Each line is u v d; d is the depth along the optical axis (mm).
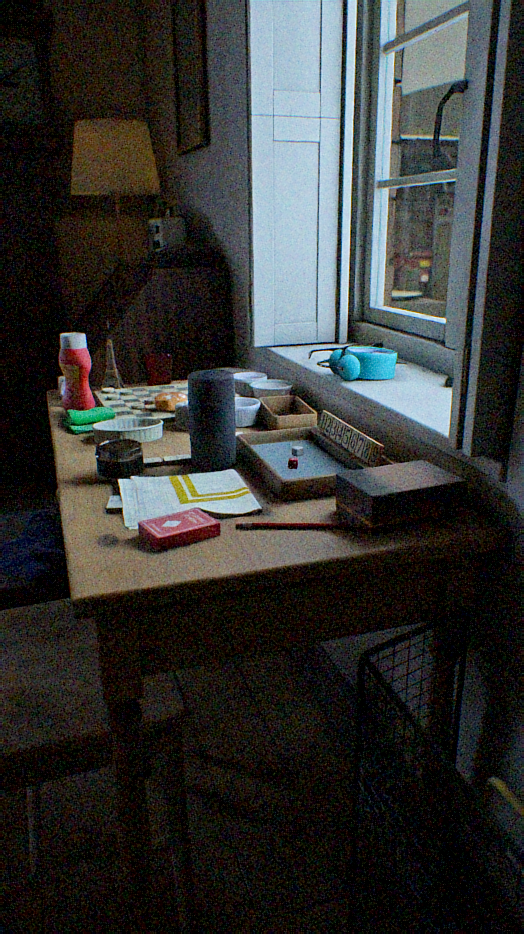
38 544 1544
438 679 1057
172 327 2169
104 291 2792
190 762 1571
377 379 1471
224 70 2011
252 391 1719
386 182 1755
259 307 1824
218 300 2187
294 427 1380
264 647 941
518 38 791
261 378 1715
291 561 872
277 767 1554
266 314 1836
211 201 2304
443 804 1134
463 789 674
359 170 1820
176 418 1442
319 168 1766
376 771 1459
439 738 1083
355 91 1788
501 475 952
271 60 1652
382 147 1773
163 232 2315
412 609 999
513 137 825
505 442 956
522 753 995
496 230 856
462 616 1012
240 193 1994
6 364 3135
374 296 1891
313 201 1790
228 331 2227
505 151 828
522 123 823
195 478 1152
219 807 1448
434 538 932
